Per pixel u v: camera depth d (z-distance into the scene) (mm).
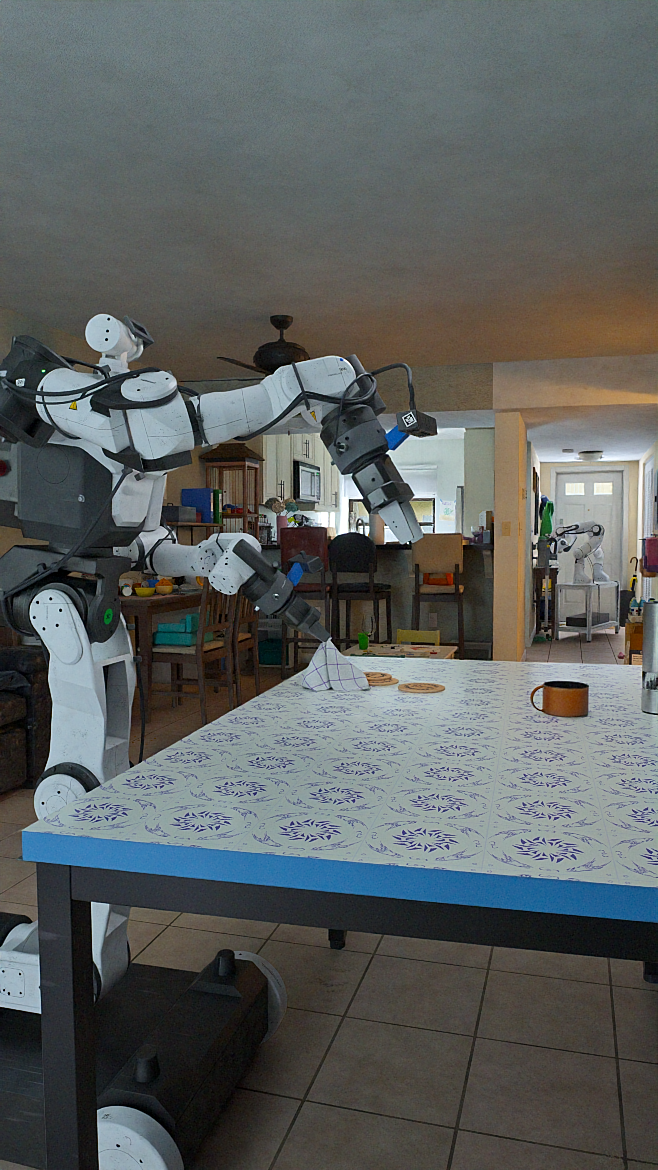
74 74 2372
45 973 910
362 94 2492
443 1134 1528
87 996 931
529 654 8005
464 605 7062
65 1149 917
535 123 2665
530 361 6250
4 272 4151
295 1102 1619
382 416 6729
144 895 876
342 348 5861
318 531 6394
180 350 5908
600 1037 1829
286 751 1235
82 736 1517
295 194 3228
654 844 852
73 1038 906
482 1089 1656
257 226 3561
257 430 1196
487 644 6841
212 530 7637
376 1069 1722
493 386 6334
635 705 1570
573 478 10875
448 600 6256
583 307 4809
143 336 1519
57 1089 915
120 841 868
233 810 965
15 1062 1472
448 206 3346
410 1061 1749
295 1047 1799
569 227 3567
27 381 1248
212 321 5123
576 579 9073
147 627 4956
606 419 6880
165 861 857
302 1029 1867
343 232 3634
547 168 2994
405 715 1487
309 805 983
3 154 2868
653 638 1477
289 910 839
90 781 1502
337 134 2743
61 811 959
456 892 788
